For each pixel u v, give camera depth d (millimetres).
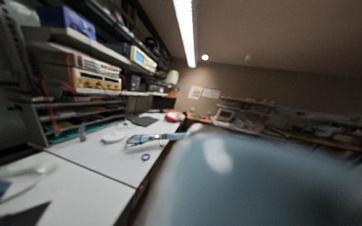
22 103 382
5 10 351
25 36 379
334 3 602
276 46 1095
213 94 2081
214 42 1234
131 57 611
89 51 554
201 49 1472
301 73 1614
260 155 56
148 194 794
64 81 431
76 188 339
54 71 425
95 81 487
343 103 1608
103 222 270
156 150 634
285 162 52
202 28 1026
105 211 293
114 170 435
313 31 822
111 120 935
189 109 2341
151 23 1083
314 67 1393
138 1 840
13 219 245
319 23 744
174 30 1143
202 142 77
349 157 1846
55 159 436
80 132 555
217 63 1869
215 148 64
